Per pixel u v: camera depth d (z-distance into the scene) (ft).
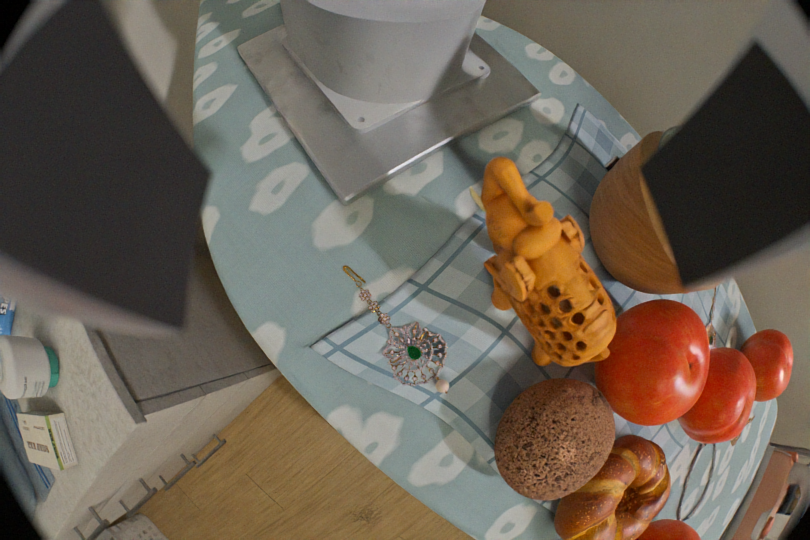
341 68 0.554
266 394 3.058
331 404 0.549
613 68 0.870
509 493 0.547
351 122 0.625
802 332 0.622
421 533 2.883
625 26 0.703
